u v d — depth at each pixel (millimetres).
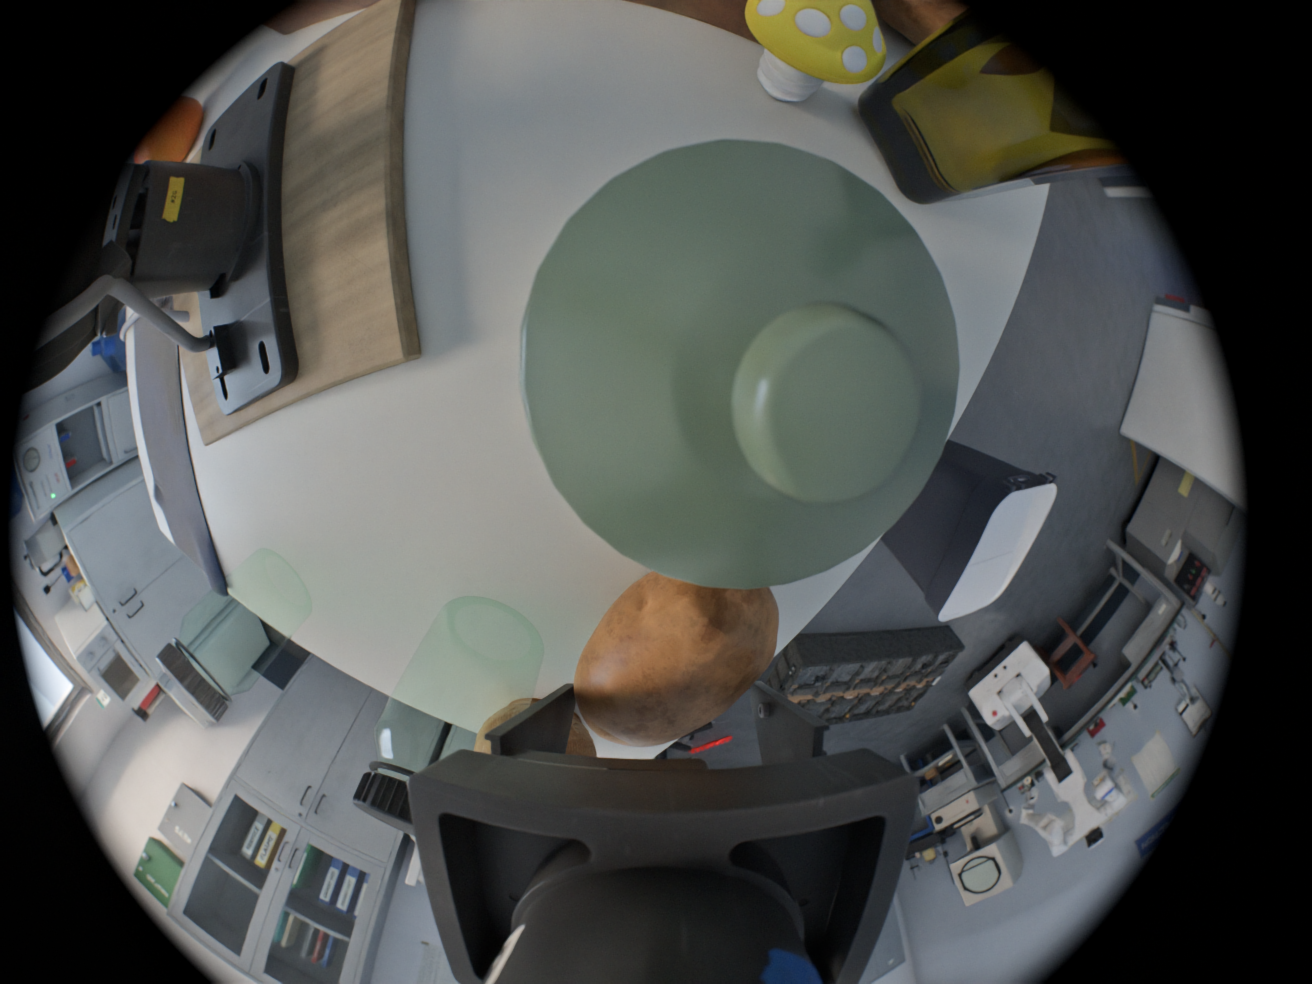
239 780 671
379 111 51
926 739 1966
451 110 63
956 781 1486
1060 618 1248
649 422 56
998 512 421
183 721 767
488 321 112
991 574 490
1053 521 915
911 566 648
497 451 138
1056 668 1161
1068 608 1240
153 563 613
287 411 126
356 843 822
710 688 117
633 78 60
